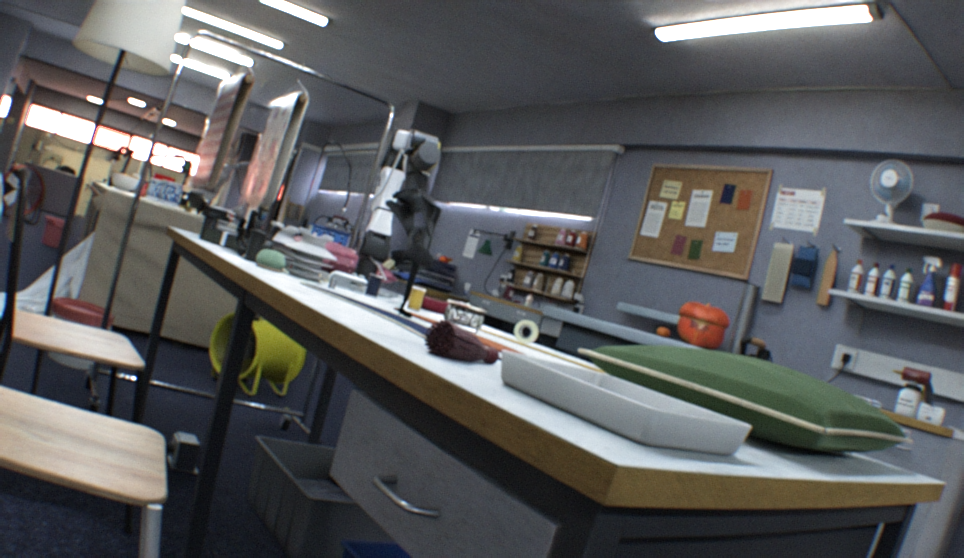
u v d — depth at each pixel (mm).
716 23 2978
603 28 3538
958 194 2631
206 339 4331
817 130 3272
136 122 13537
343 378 5129
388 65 5407
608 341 3562
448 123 6433
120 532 1622
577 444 527
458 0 3716
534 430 569
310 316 1012
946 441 2010
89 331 1791
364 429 864
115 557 1482
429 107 6323
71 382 2703
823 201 3253
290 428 3300
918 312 2555
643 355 988
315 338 1067
